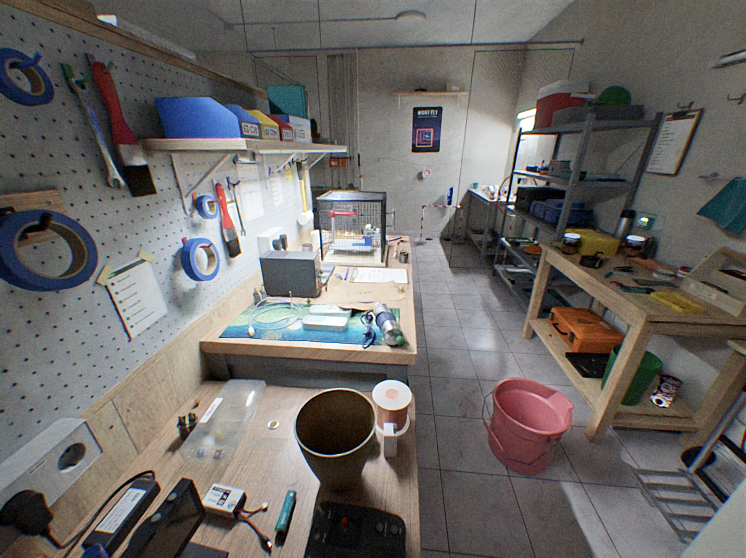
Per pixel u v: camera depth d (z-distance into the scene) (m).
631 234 1.935
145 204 0.628
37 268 0.445
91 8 0.555
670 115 1.649
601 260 1.694
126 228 0.587
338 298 1.034
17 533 0.398
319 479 0.529
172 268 0.710
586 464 1.375
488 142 4.265
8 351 0.416
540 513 1.190
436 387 1.821
